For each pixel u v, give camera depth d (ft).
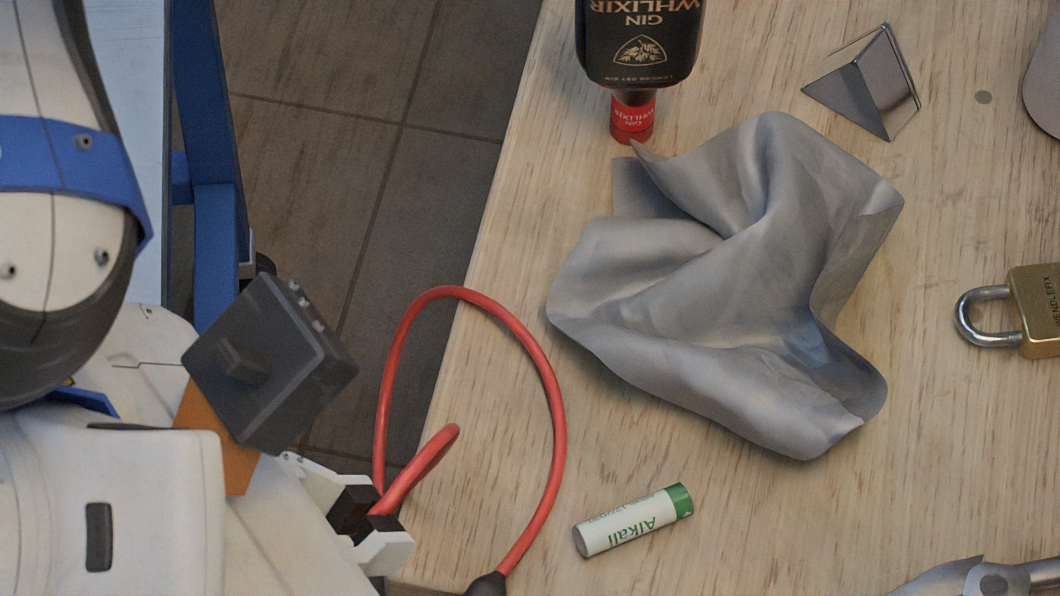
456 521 3.377
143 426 2.536
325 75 7.303
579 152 3.704
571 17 3.840
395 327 6.842
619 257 3.495
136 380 2.875
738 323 3.497
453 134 7.194
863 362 3.348
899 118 3.710
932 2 3.859
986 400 3.481
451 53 7.347
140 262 4.363
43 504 2.474
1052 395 3.485
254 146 7.166
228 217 6.218
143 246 2.313
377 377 6.758
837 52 3.755
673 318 3.465
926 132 3.726
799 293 3.498
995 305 3.564
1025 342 3.487
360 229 7.014
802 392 3.353
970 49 3.810
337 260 6.958
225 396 2.624
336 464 6.615
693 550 3.355
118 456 2.456
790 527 3.374
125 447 2.453
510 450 3.436
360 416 6.693
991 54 3.805
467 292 3.545
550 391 3.456
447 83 7.288
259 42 7.367
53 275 2.159
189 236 7.000
